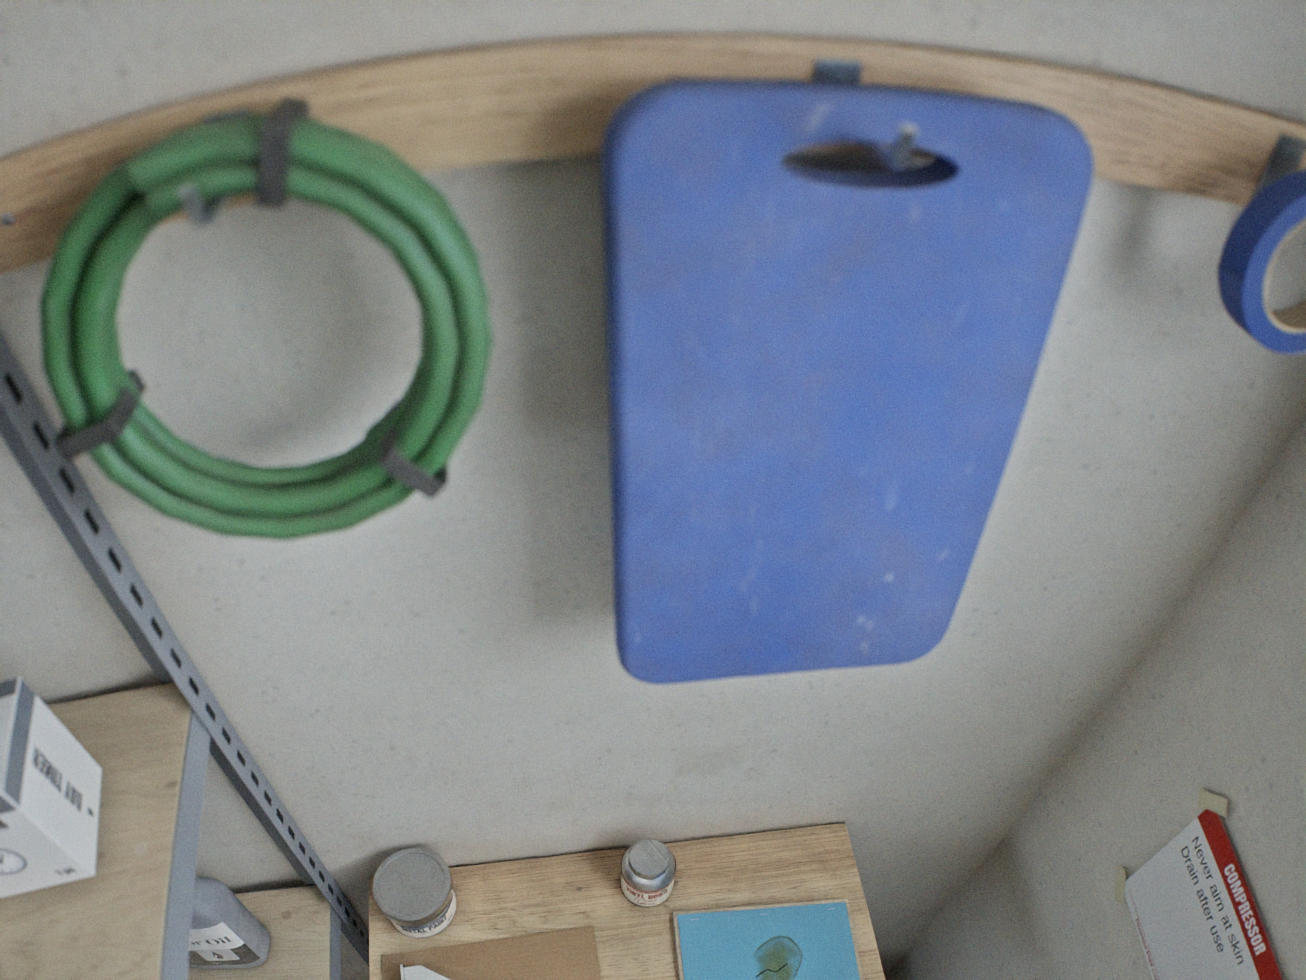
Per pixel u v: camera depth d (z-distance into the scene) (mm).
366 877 1117
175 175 287
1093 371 510
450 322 371
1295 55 289
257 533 464
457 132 346
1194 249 415
